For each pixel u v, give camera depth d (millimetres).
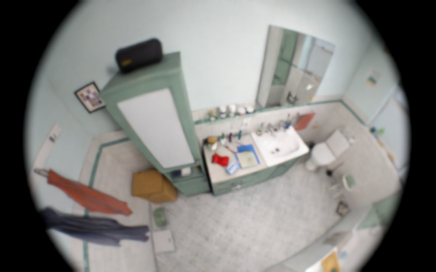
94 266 347
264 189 1755
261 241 1284
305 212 1447
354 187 1256
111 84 392
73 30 247
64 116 516
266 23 556
